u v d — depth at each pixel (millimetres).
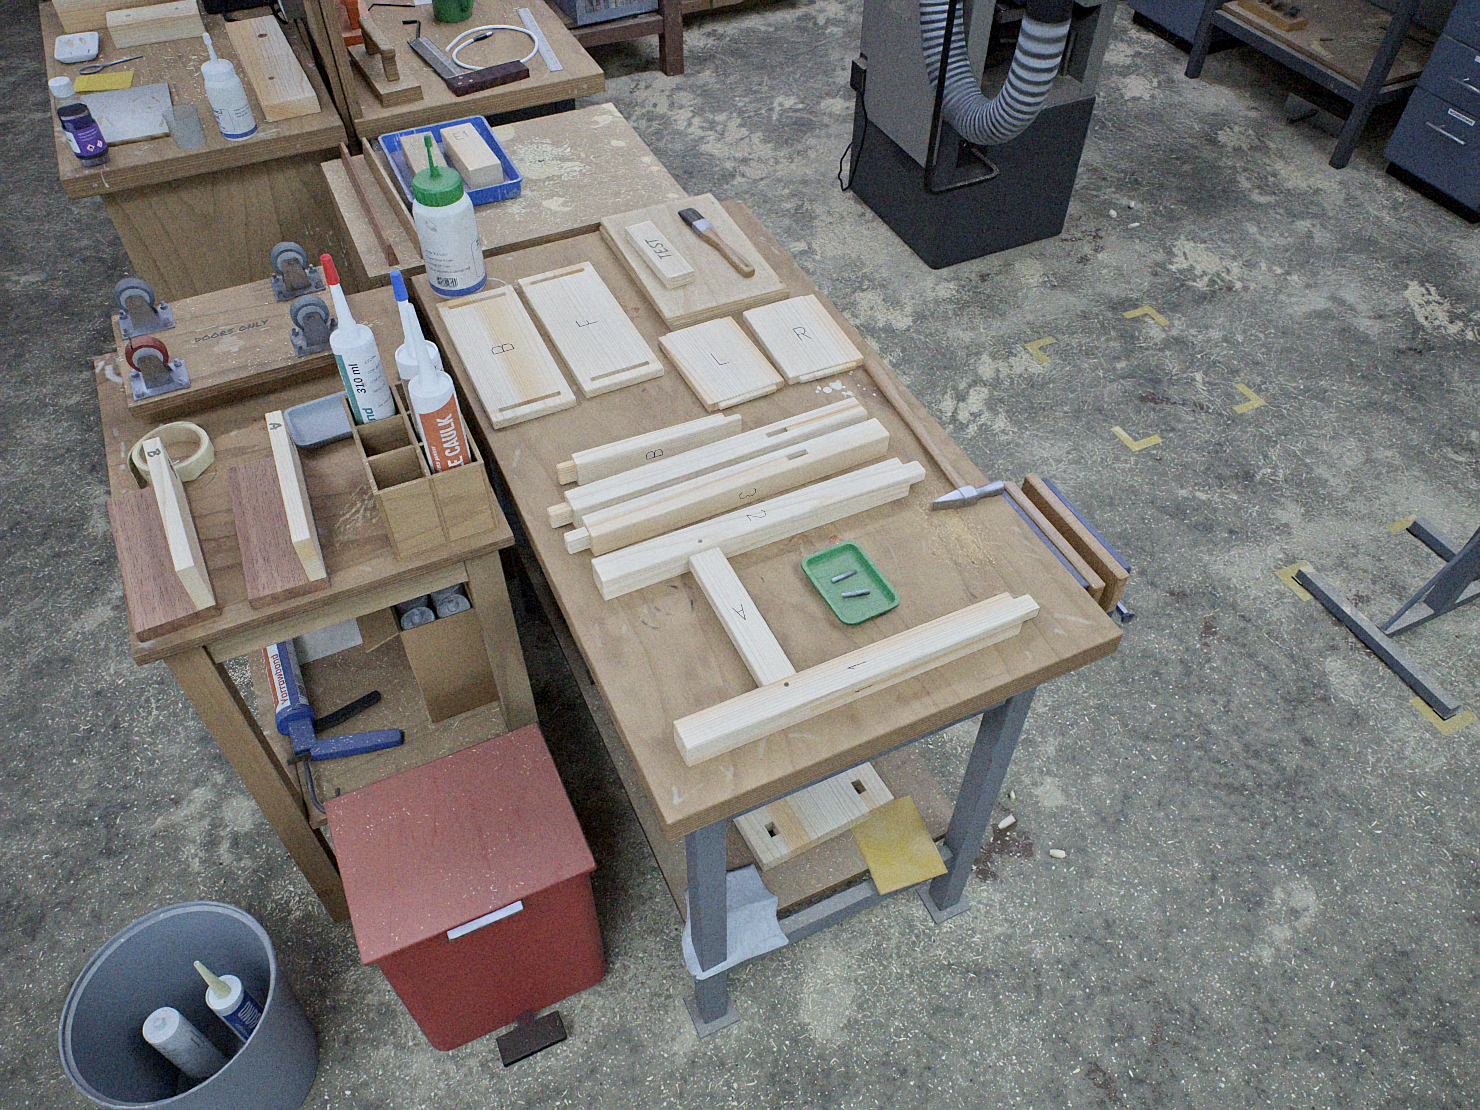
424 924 1405
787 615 1295
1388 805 2027
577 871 1454
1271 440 2688
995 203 3077
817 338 1625
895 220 3256
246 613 1292
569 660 1962
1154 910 1889
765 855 1684
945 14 2539
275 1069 1544
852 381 1583
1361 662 2243
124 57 2142
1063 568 1347
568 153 2011
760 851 1689
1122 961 1830
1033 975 1813
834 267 3170
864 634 1277
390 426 1358
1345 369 2873
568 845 1479
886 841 1732
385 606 1408
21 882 1910
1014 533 1385
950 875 1778
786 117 3766
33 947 1835
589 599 1309
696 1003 1763
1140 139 3678
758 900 1617
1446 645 2273
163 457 1338
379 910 1417
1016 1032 1753
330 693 1795
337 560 1348
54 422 2703
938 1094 1691
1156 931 1864
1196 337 2961
